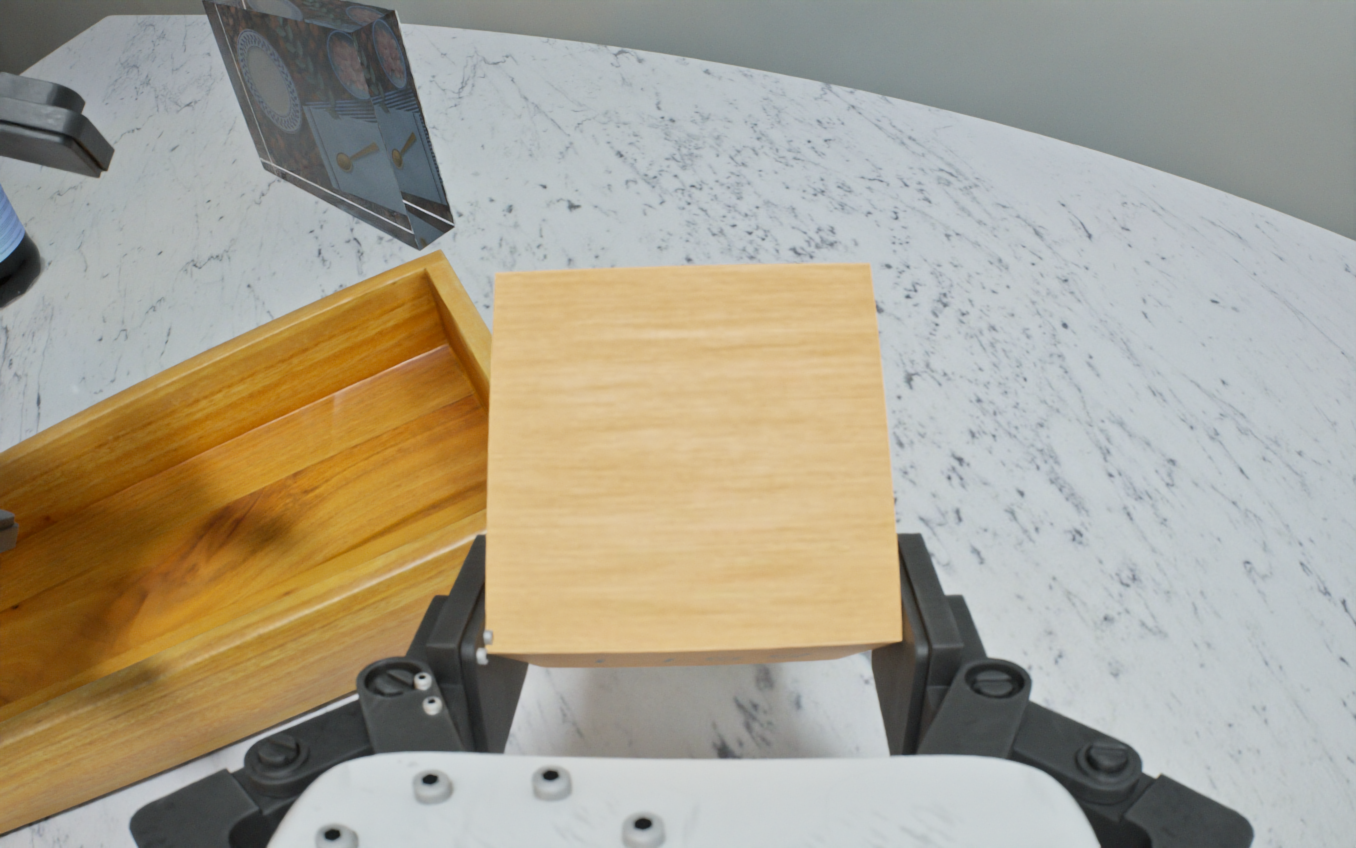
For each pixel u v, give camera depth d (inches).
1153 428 13.49
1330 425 12.94
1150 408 13.77
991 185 18.25
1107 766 4.59
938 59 26.27
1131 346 14.74
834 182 18.81
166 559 13.54
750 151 19.94
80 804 11.10
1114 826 4.45
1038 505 12.86
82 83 31.12
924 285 16.34
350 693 12.15
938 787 4.06
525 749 11.36
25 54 56.19
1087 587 11.83
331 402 15.52
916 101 27.74
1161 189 17.71
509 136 21.68
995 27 24.48
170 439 14.59
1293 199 22.39
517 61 24.63
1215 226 16.72
